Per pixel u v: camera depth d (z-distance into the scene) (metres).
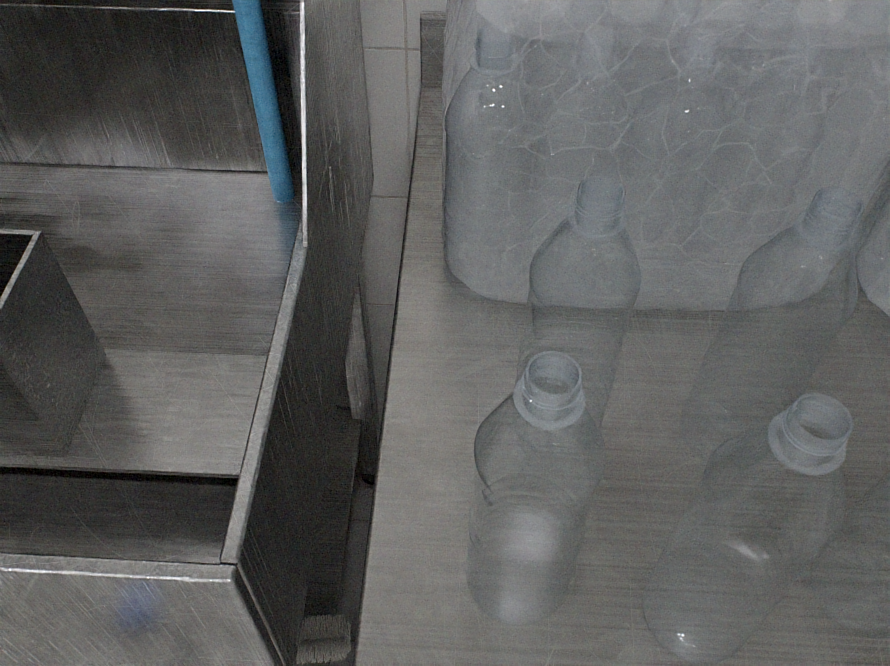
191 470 0.647
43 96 0.916
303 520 0.642
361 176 0.884
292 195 0.952
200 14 0.827
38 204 0.948
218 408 0.683
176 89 0.899
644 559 0.542
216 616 0.491
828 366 0.643
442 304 0.683
